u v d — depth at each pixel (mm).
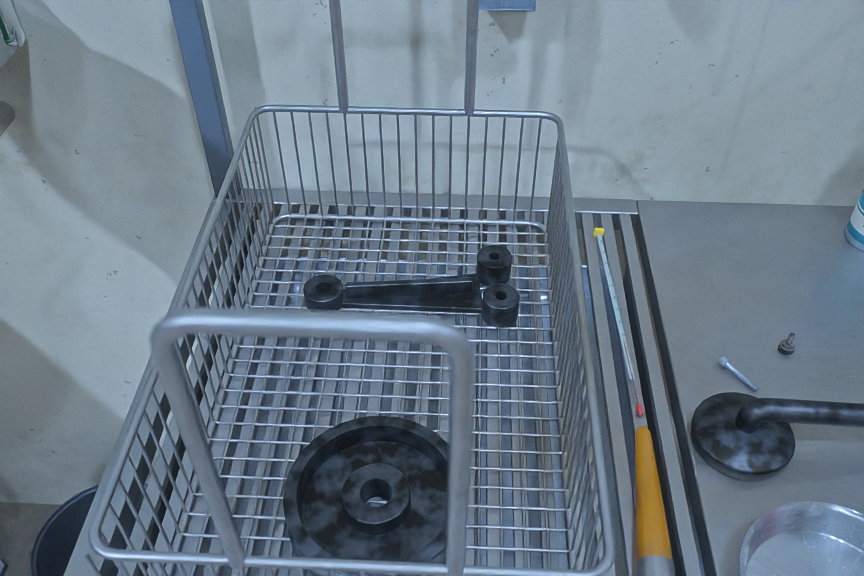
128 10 931
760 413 734
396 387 827
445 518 700
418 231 998
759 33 914
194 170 1087
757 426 746
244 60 969
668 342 869
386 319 355
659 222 1013
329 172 1078
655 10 901
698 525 734
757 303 911
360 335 356
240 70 978
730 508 726
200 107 954
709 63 943
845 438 780
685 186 1067
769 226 1007
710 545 701
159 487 650
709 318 894
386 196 1052
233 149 1060
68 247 1197
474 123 1015
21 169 1100
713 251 974
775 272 947
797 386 826
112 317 1300
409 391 974
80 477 1643
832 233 998
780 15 898
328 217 1013
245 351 862
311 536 688
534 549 693
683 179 1059
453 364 369
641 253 1005
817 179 1049
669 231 1001
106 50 968
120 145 1064
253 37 947
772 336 875
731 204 1039
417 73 970
